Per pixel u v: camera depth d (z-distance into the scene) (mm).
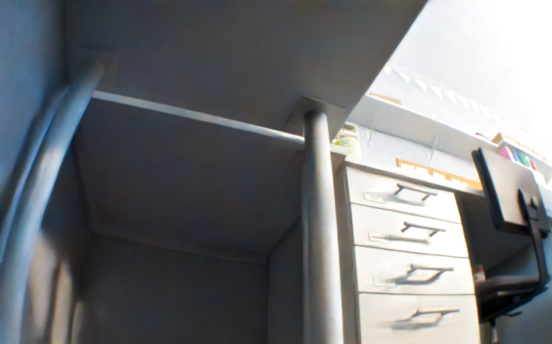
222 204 1053
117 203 1073
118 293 1093
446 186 953
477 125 2592
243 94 699
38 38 442
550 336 994
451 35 2327
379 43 587
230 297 1227
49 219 699
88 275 1085
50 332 702
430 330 689
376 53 605
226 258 1301
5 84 373
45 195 450
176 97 706
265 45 602
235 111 739
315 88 682
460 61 2518
